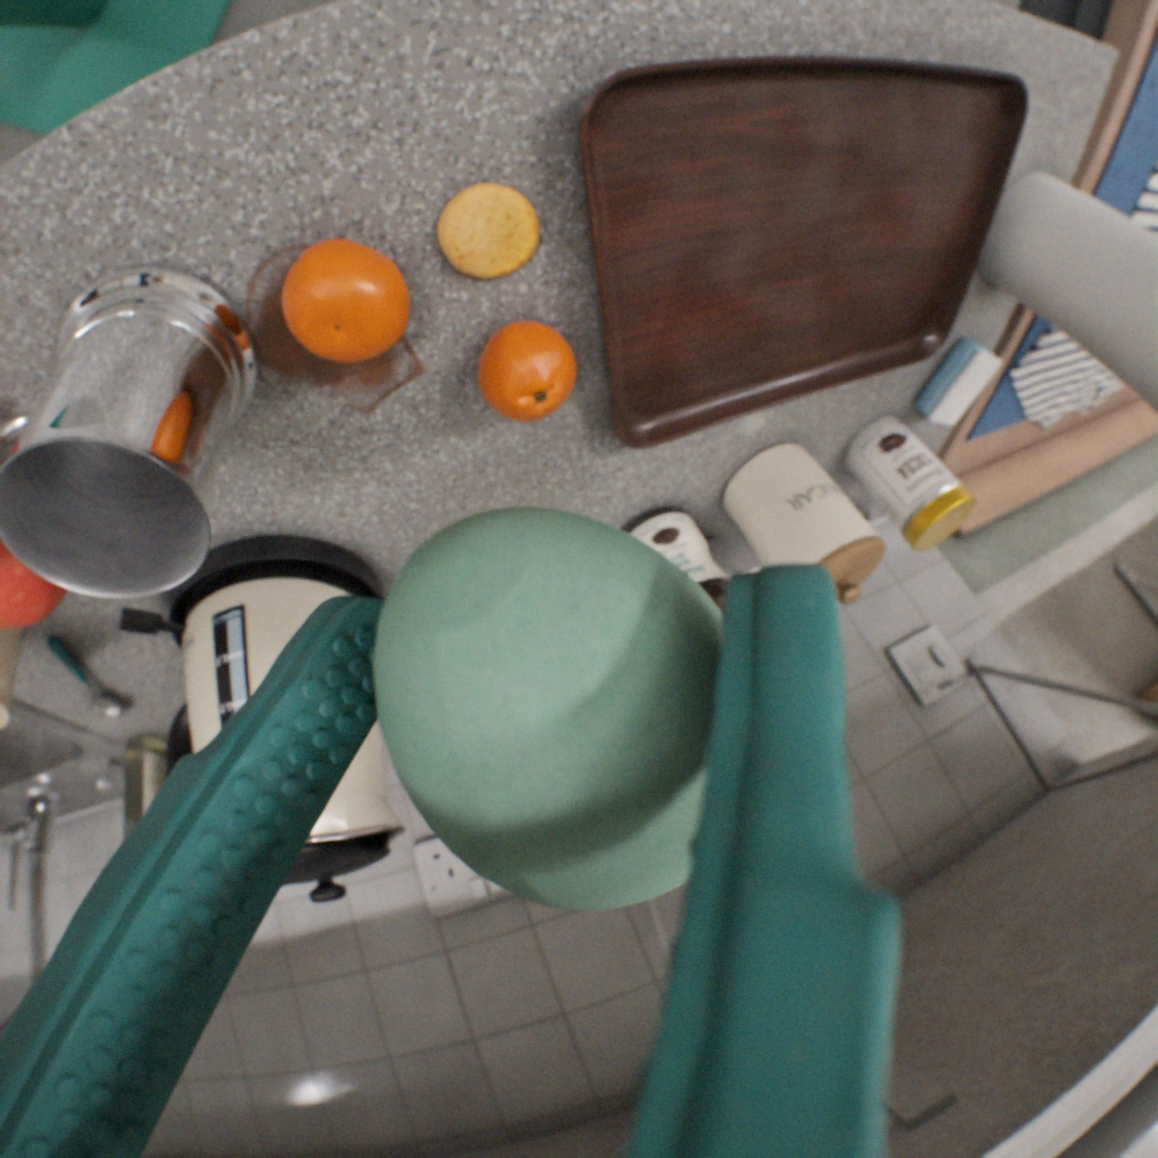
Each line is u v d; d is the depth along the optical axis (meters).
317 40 0.133
